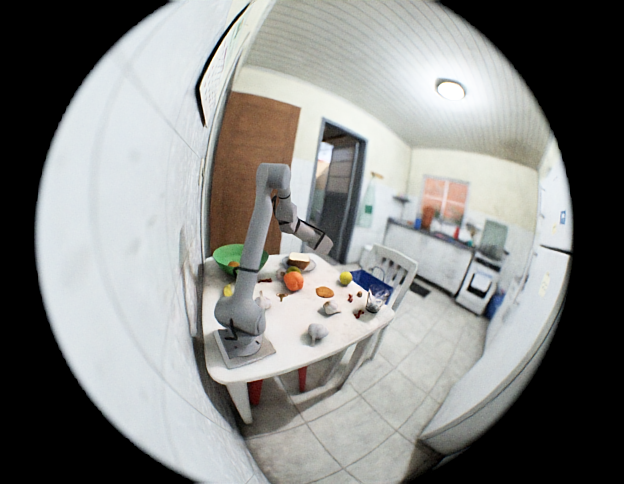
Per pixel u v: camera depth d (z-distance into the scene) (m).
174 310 0.228
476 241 1.819
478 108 0.703
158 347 0.119
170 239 0.251
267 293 0.623
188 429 0.065
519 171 0.836
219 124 1.260
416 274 2.746
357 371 0.894
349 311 0.581
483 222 1.687
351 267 2.750
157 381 0.079
